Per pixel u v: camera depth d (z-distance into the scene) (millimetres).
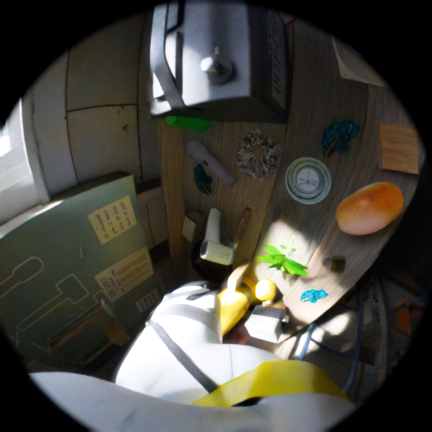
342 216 209
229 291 456
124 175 331
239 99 111
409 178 102
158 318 113
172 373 61
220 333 122
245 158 312
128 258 428
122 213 354
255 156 309
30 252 169
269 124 252
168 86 110
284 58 127
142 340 87
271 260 360
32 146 131
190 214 484
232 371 66
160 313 120
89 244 302
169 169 415
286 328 498
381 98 76
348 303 718
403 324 281
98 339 402
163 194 453
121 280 431
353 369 258
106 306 361
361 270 239
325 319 756
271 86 126
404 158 90
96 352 363
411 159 79
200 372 63
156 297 635
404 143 78
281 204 323
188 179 474
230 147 335
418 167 77
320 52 96
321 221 275
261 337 386
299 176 261
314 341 417
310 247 317
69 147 227
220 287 653
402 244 525
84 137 251
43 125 143
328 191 223
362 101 109
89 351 367
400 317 331
